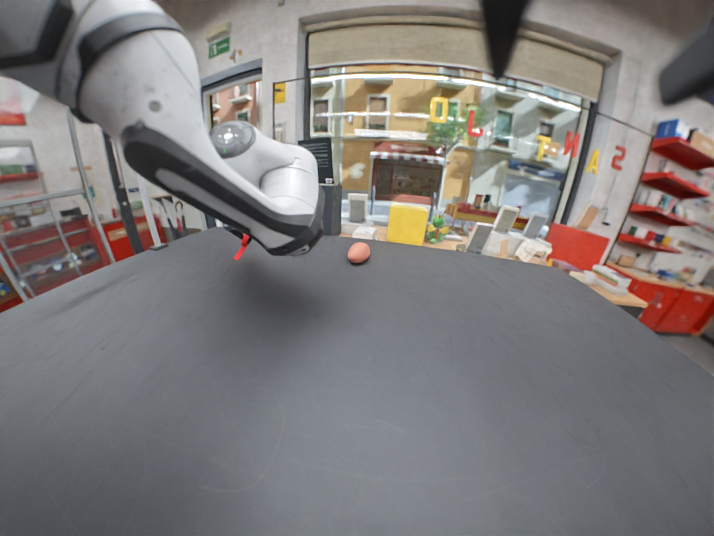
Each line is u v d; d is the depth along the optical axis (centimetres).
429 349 26.5
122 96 7.0
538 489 9.0
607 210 100.3
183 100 9.8
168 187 13.0
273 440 14.7
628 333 23.7
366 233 115.8
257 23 102.8
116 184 101.9
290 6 93.7
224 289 38.8
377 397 19.8
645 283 82.1
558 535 5.6
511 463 11.6
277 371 22.3
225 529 7.6
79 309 25.2
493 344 26.5
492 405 17.5
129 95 7.2
